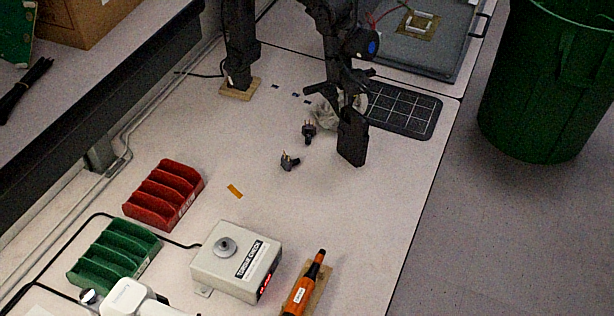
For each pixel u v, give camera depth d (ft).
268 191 3.877
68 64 2.117
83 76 2.070
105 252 3.330
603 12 7.908
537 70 7.082
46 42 2.212
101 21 2.212
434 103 4.606
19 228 3.575
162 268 3.408
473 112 8.977
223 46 5.078
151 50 2.293
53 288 3.283
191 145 4.165
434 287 6.669
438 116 4.493
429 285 6.685
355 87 3.436
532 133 7.756
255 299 3.191
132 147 4.126
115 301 2.302
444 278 6.763
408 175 4.038
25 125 1.873
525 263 6.963
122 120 4.271
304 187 3.917
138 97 2.381
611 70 6.687
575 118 7.324
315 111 4.449
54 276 3.339
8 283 3.294
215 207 3.759
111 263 3.404
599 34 6.265
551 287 6.733
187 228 3.627
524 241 7.203
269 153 4.139
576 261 7.015
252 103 4.533
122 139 4.151
